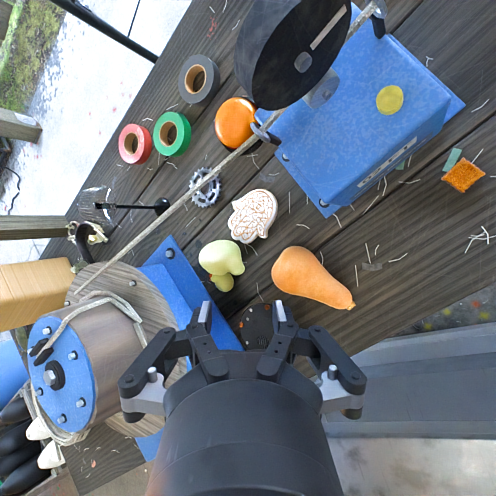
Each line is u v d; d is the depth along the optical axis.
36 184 2.316
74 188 2.069
